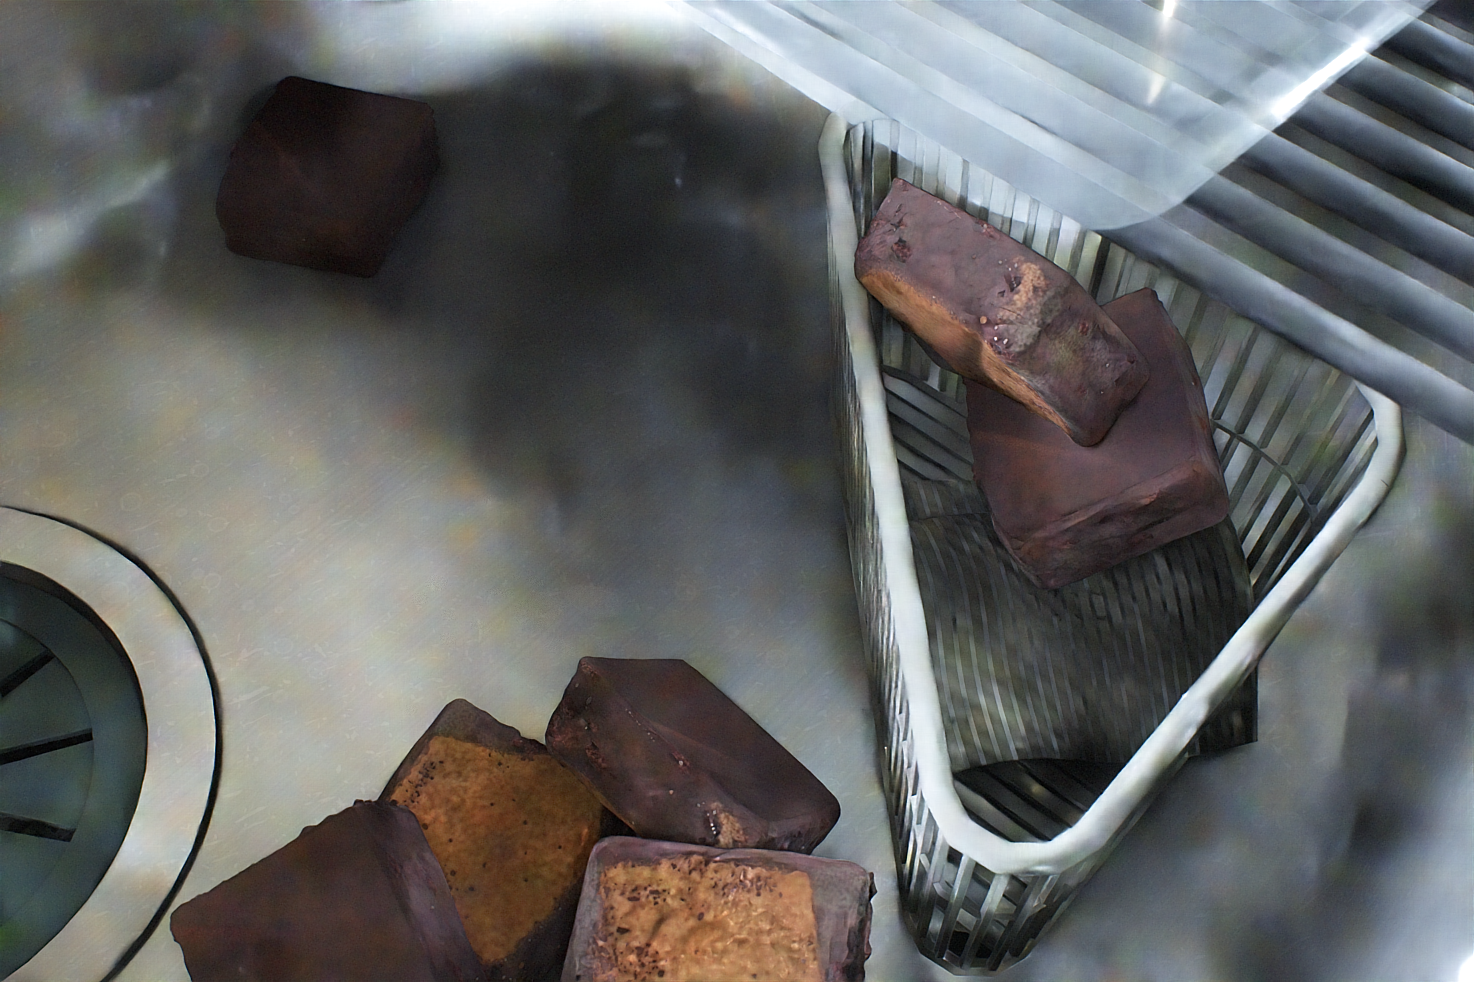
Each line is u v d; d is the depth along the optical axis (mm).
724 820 410
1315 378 545
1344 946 412
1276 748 490
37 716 490
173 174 603
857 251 443
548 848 434
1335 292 532
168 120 597
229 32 598
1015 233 598
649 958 380
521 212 612
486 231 605
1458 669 463
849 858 464
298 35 615
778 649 504
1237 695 481
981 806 462
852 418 478
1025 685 460
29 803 473
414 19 636
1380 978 333
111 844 465
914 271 425
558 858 433
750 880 383
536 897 427
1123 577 478
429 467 540
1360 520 410
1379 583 515
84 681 495
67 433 542
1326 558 402
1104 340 419
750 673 498
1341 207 344
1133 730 467
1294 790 482
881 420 423
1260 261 548
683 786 414
